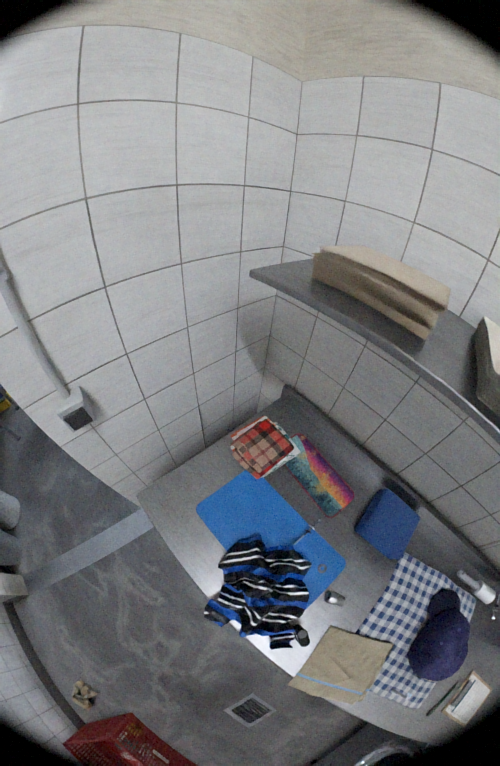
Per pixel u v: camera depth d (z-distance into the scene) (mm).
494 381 122
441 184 190
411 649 205
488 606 200
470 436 332
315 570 418
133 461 647
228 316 562
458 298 271
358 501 547
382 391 499
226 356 658
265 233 464
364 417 579
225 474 603
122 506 1207
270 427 688
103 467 563
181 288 422
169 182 267
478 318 253
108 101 117
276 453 631
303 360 678
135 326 403
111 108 128
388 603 328
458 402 147
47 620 546
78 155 155
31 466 1258
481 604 219
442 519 424
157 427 634
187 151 242
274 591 374
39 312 256
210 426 850
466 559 348
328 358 596
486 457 304
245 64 142
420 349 185
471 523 355
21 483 1142
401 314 213
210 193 322
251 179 345
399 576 376
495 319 225
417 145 173
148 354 465
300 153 337
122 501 1230
